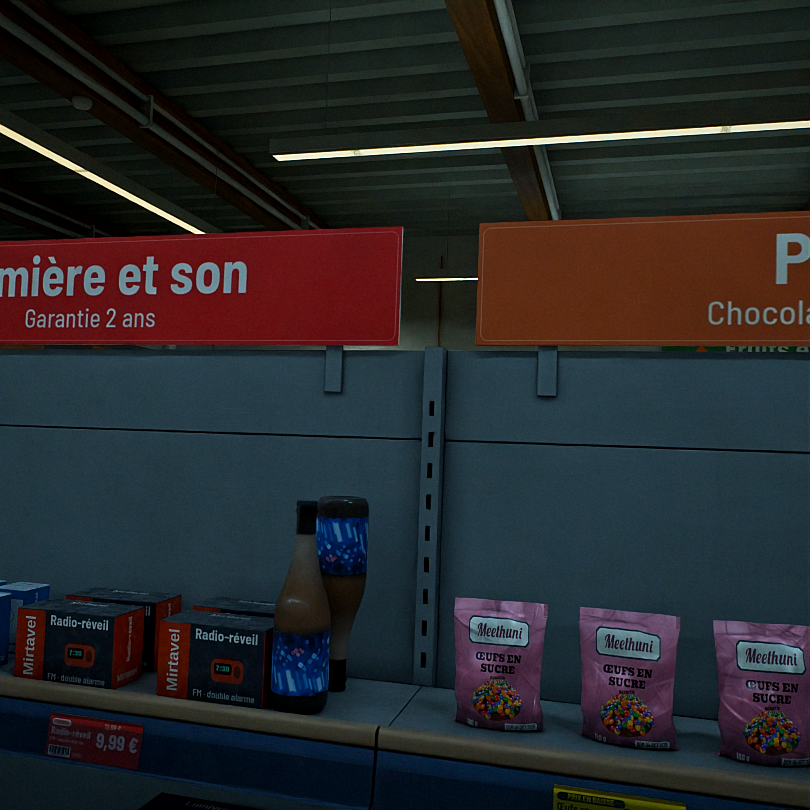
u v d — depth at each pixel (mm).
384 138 3378
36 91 4921
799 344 1157
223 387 1407
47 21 3728
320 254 1359
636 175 5882
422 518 1270
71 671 1187
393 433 1321
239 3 3872
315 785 1022
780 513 1162
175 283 1429
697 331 1194
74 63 4002
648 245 1220
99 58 4191
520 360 1274
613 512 1223
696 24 3914
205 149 5277
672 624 1032
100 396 1471
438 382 1276
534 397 1264
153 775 1072
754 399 1180
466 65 4280
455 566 1282
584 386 1245
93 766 1096
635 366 1227
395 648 1300
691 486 1196
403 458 1314
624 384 1230
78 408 1482
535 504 1254
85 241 1483
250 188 5928
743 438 1181
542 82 4446
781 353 1174
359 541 1201
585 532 1232
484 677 1066
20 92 4951
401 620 1300
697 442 1197
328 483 1346
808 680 978
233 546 1385
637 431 1221
